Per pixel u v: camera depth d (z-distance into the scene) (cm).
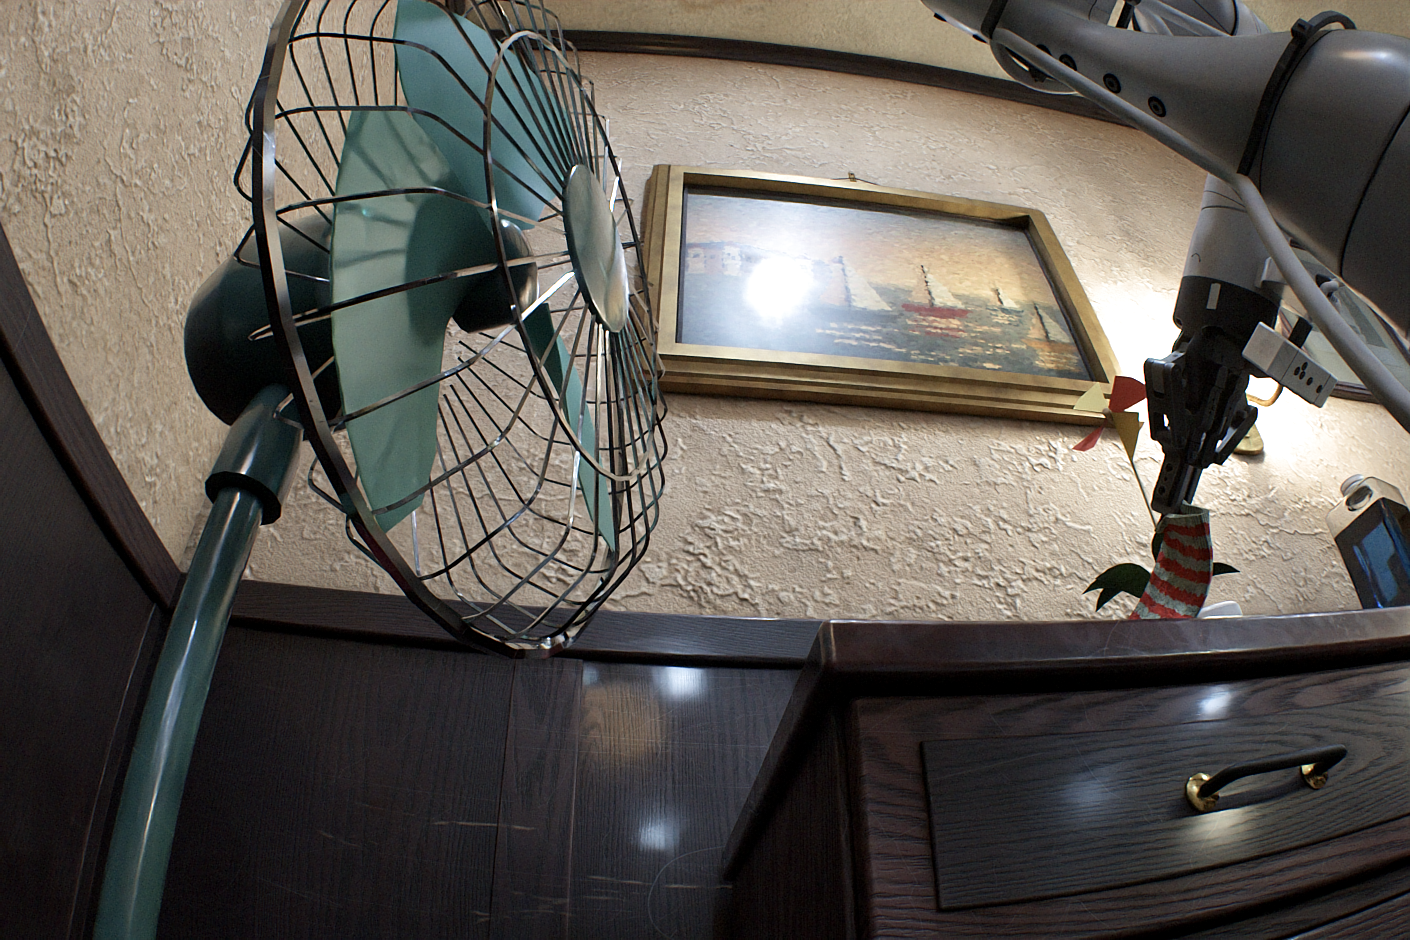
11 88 46.5
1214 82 22.0
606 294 34.9
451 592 89.6
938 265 136.5
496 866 69.9
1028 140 179.3
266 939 61.5
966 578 97.4
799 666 87.0
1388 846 32.8
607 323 34.8
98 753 65.8
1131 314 137.4
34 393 55.5
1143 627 40.1
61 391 59.6
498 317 35.6
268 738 74.8
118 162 65.8
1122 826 34.0
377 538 23.7
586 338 118.0
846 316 124.6
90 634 66.4
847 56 191.7
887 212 145.8
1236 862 32.6
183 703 24.6
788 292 127.0
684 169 143.2
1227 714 38.4
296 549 90.6
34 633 57.0
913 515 102.9
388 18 138.4
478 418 106.4
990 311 129.8
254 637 81.9
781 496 102.9
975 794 34.9
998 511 104.6
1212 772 35.9
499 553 93.6
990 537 101.7
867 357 119.0
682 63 185.1
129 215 69.8
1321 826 33.6
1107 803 34.8
